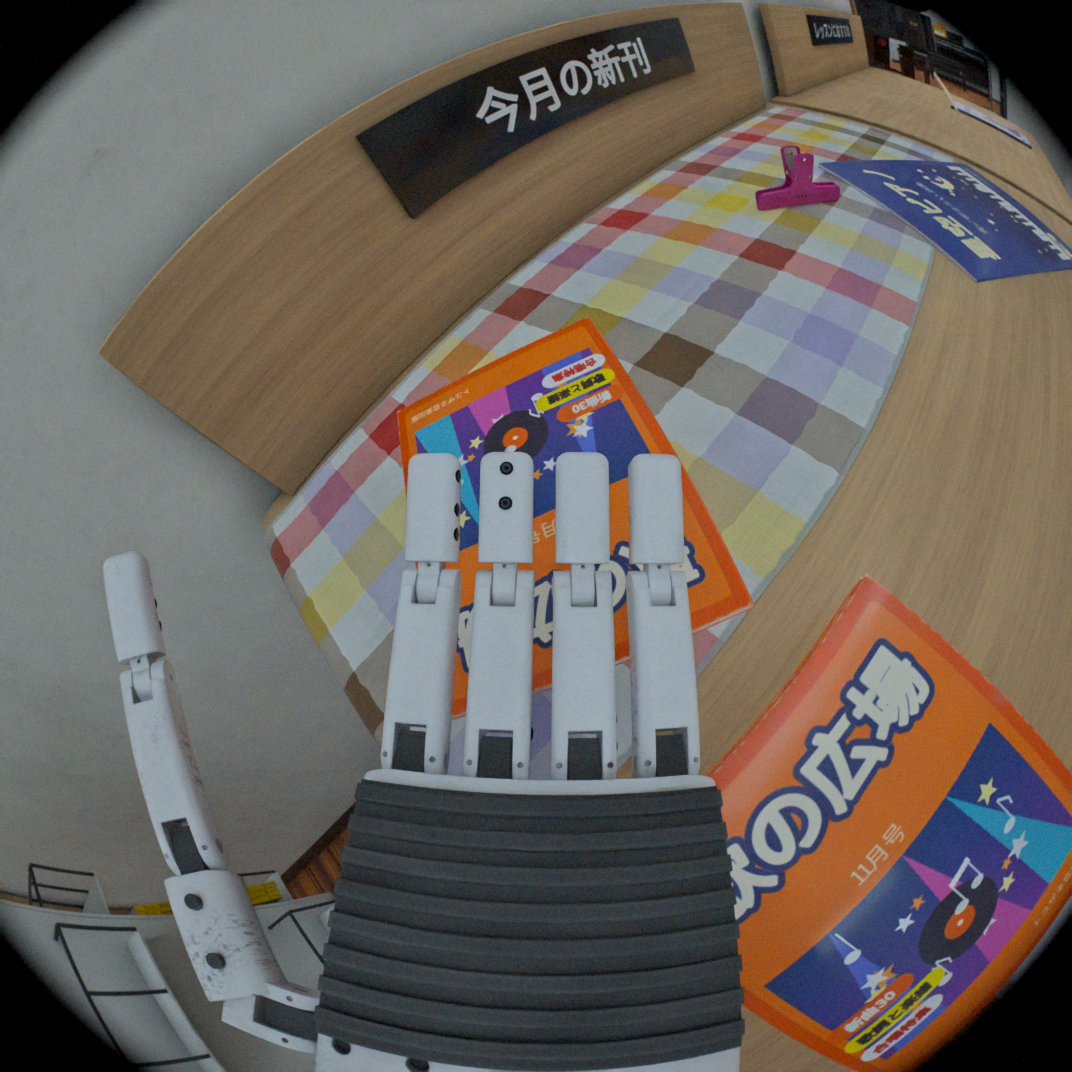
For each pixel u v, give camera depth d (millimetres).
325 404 315
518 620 109
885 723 114
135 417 234
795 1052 72
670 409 239
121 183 132
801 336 227
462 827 73
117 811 348
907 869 85
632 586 114
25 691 215
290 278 241
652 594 113
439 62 211
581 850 68
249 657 424
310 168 200
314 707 542
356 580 272
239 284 218
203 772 444
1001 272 172
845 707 123
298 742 555
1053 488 126
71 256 135
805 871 103
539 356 280
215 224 183
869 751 112
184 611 340
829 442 196
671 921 56
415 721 97
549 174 313
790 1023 70
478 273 337
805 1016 69
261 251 215
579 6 214
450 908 59
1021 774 75
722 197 313
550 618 206
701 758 165
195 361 225
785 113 377
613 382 249
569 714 97
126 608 84
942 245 203
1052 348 141
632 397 240
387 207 253
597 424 241
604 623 107
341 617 263
